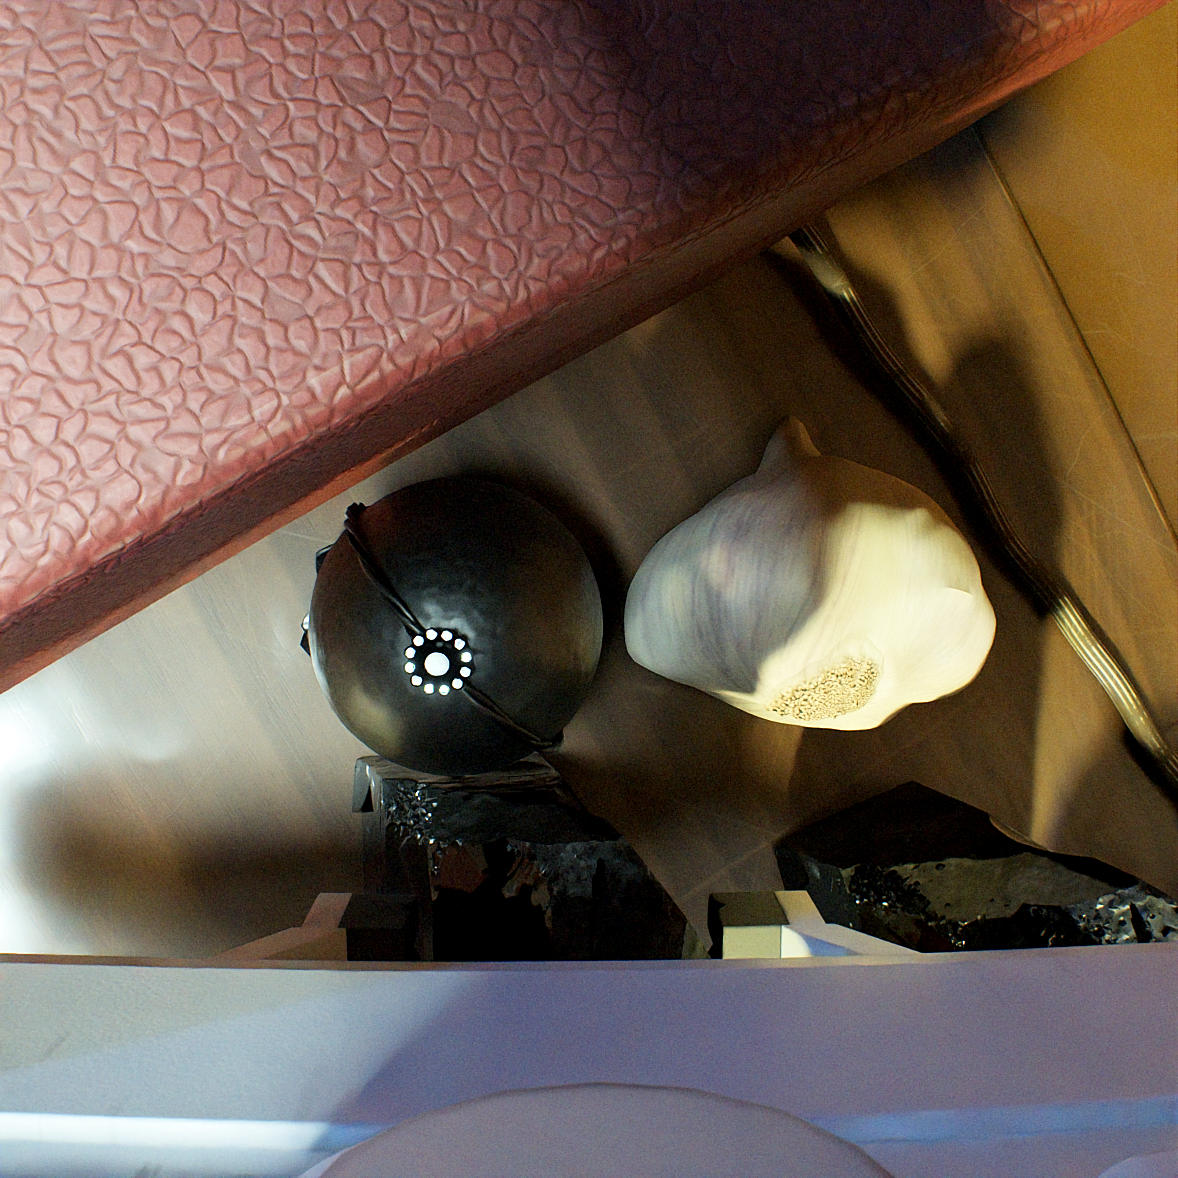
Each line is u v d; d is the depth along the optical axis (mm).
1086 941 196
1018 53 112
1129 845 298
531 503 189
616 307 144
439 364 96
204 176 89
